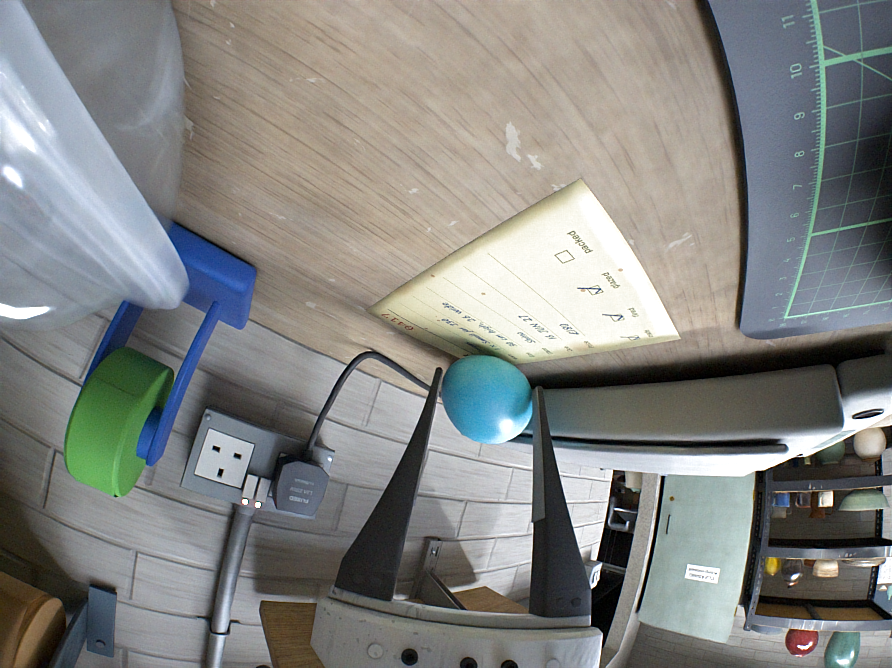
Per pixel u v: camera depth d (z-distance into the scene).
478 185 0.077
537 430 0.155
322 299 0.184
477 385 0.159
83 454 0.086
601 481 0.812
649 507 1.358
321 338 0.277
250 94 0.057
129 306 0.139
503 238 0.094
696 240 0.067
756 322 0.080
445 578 0.391
